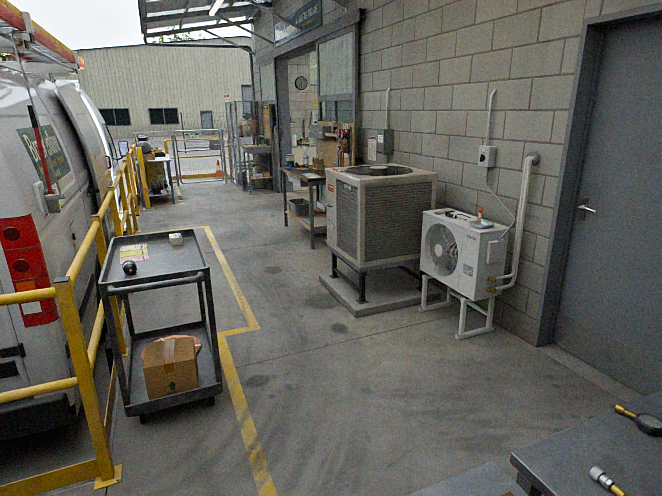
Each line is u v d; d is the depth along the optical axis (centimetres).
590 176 254.4
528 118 273.6
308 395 247.6
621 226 241.1
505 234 274.4
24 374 253.6
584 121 249.3
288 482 190.1
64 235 302.9
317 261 464.2
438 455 203.7
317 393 249.2
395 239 341.8
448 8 329.3
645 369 239.3
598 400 240.0
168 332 289.1
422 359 281.3
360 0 455.8
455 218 305.4
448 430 219.3
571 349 283.3
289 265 453.5
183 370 222.3
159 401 216.9
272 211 693.7
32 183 256.3
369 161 486.9
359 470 195.9
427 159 381.8
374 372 268.2
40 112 334.5
